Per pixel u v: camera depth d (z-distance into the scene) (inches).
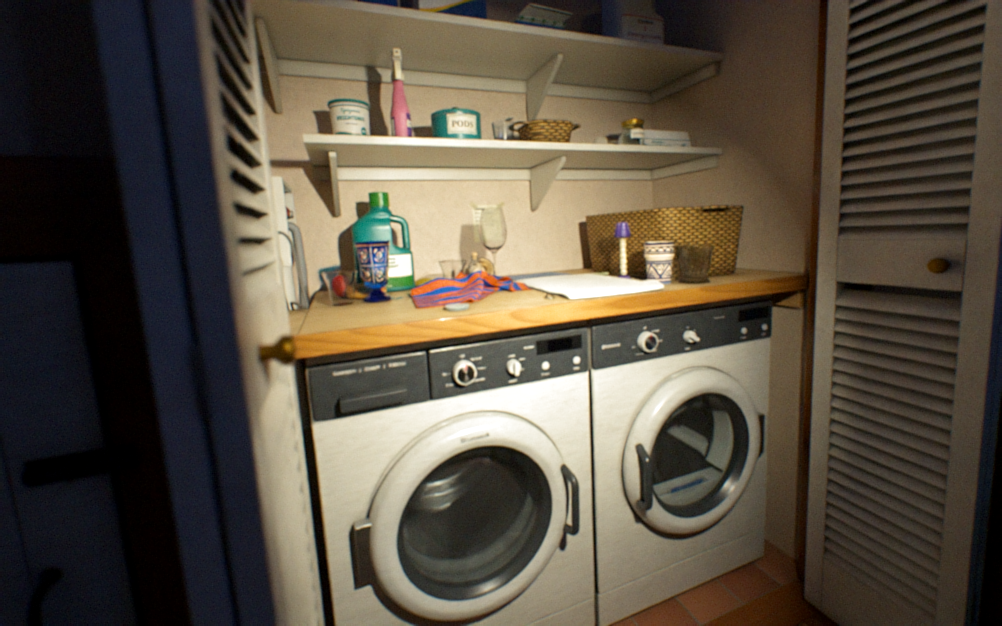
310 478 55.12
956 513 34.03
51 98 19.49
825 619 44.82
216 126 13.36
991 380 31.93
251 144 22.25
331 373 31.83
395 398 32.76
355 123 45.85
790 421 51.68
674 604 47.46
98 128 20.19
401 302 40.80
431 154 47.38
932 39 32.78
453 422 35.40
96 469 20.42
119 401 20.92
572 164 59.73
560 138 51.09
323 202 52.49
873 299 38.46
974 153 31.18
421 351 34.32
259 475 14.38
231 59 19.94
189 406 13.25
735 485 47.18
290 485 21.09
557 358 38.87
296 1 37.35
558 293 39.54
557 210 64.37
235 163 15.87
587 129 64.88
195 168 12.71
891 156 36.13
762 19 50.23
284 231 39.96
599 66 55.74
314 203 52.13
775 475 54.24
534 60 52.74
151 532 21.95
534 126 50.06
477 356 35.98
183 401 13.18
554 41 47.70
